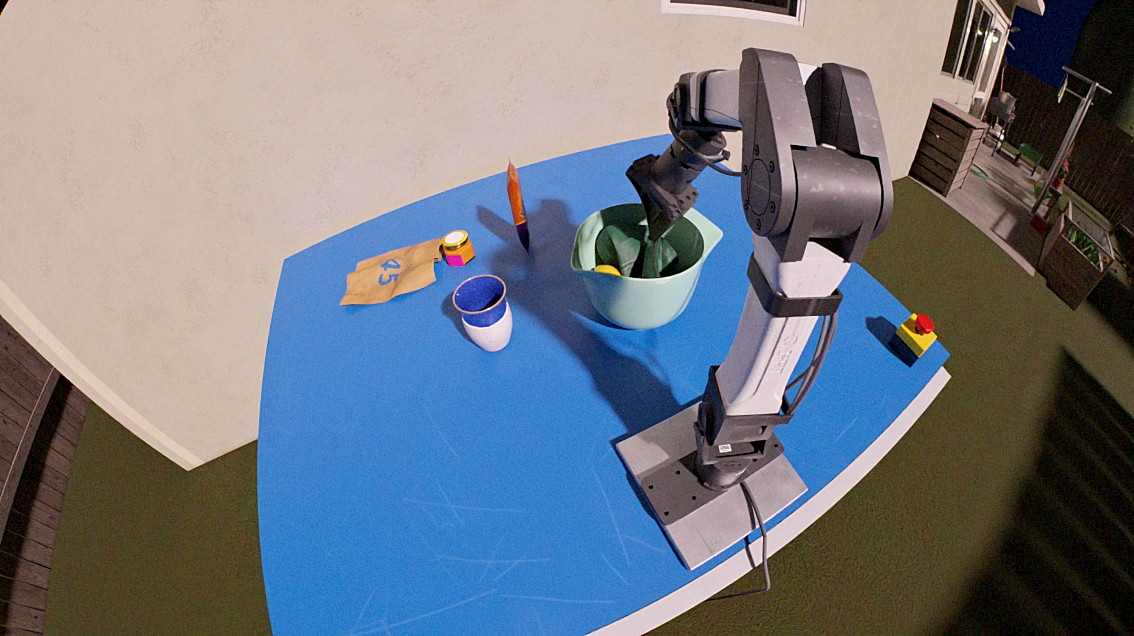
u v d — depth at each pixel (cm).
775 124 18.2
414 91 85.2
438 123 94.7
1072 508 67.8
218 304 91.8
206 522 106.4
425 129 94.2
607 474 50.3
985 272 167.3
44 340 50.4
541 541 45.0
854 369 56.4
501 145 108.2
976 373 123.1
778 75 17.8
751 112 20.5
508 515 47.4
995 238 192.1
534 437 54.7
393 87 81.7
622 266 62.5
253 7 48.2
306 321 74.7
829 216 19.5
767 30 110.4
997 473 94.9
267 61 59.5
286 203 86.9
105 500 107.4
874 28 123.7
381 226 95.9
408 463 52.8
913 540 87.5
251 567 97.1
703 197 92.1
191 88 51.5
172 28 38.6
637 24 95.3
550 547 44.4
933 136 215.1
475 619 38.4
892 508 97.1
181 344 90.3
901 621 74.1
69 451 120.0
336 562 42.6
